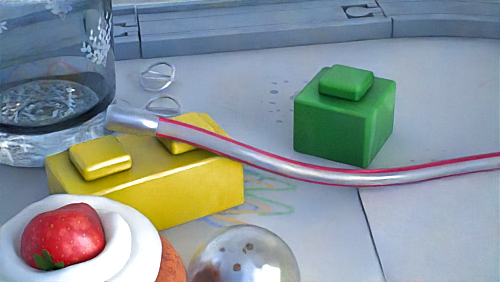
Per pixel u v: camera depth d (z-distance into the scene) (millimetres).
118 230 317
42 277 304
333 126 465
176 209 429
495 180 459
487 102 522
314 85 480
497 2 613
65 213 312
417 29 588
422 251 415
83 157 413
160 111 520
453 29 587
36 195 456
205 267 354
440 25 587
